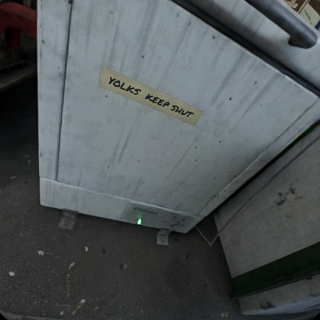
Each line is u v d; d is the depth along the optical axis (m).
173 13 0.196
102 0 0.187
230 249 0.598
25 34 1.218
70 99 0.258
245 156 0.347
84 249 0.438
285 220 0.460
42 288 0.354
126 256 0.469
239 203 0.623
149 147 0.324
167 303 0.431
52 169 0.354
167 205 0.454
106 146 0.319
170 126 0.295
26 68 0.596
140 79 0.243
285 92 0.262
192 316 0.436
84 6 0.190
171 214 0.483
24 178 0.502
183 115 0.282
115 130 0.297
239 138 0.317
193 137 0.312
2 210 0.421
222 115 0.284
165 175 0.376
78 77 0.238
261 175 0.573
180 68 0.235
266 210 0.519
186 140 0.316
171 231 0.545
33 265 0.373
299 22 0.168
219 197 0.438
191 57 0.227
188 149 0.330
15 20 0.754
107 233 0.492
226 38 0.214
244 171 0.377
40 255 0.391
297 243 0.418
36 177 0.520
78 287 0.379
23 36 1.217
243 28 0.205
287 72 0.254
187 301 0.453
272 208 0.504
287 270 0.415
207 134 0.309
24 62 0.594
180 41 0.214
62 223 0.457
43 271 0.373
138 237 0.523
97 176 0.372
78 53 0.219
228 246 0.610
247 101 0.270
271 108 0.279
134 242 0.507
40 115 0.274
